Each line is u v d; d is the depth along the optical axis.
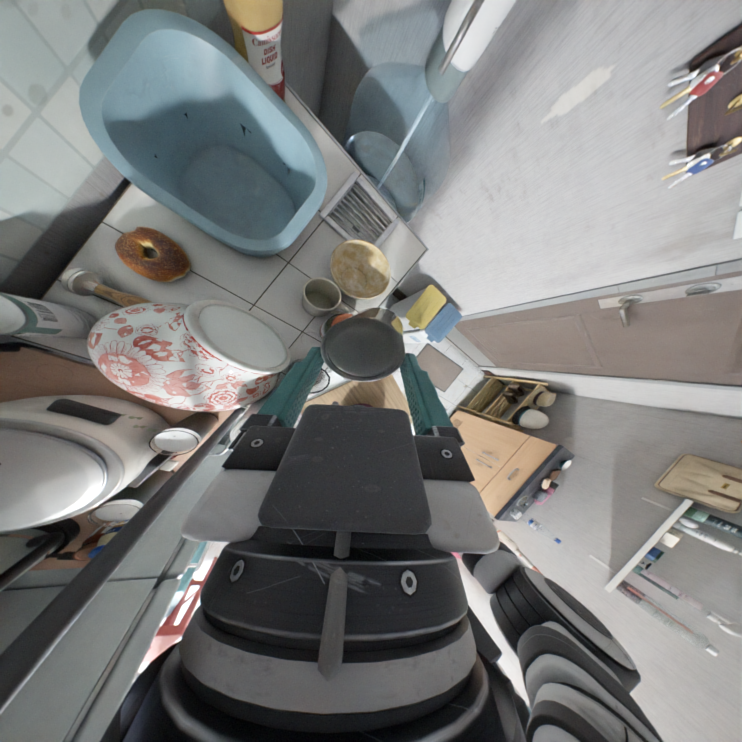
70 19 0.193
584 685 0.098
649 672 0.788
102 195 0.301
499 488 1.285
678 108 0.321
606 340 0.882
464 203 0.618
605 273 0.624
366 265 0.452
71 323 0.297
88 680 0.359
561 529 1.177
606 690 0.101
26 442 0.237
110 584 0.478
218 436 0.329
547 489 1.267
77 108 0.230
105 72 0.204
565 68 0.345
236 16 0.228
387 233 0.459
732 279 0.504
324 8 0.381
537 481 1.213
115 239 0.315
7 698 0.083
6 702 0.082
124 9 0.212
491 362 1.676
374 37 0.404
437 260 0.886
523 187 0.519
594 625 0.138
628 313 0.716
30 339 0.318
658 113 0.345
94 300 0.329
